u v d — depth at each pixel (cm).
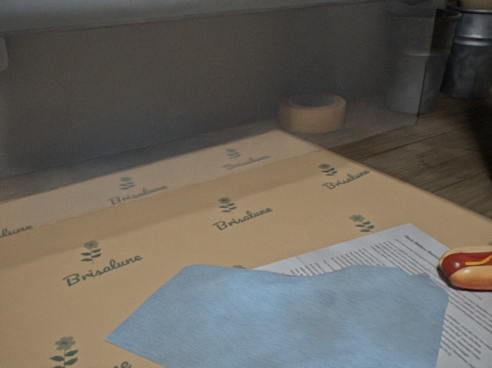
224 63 84.9
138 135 81.2
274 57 90.1
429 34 84.5
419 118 89.3
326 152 74.7
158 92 80.3
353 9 95.9
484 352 39.5
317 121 81.9
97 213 59.2
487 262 45.3
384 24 101.8
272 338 40.7
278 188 64.9
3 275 48.3
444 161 72.5
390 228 56.1
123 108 78.1
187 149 76.6
